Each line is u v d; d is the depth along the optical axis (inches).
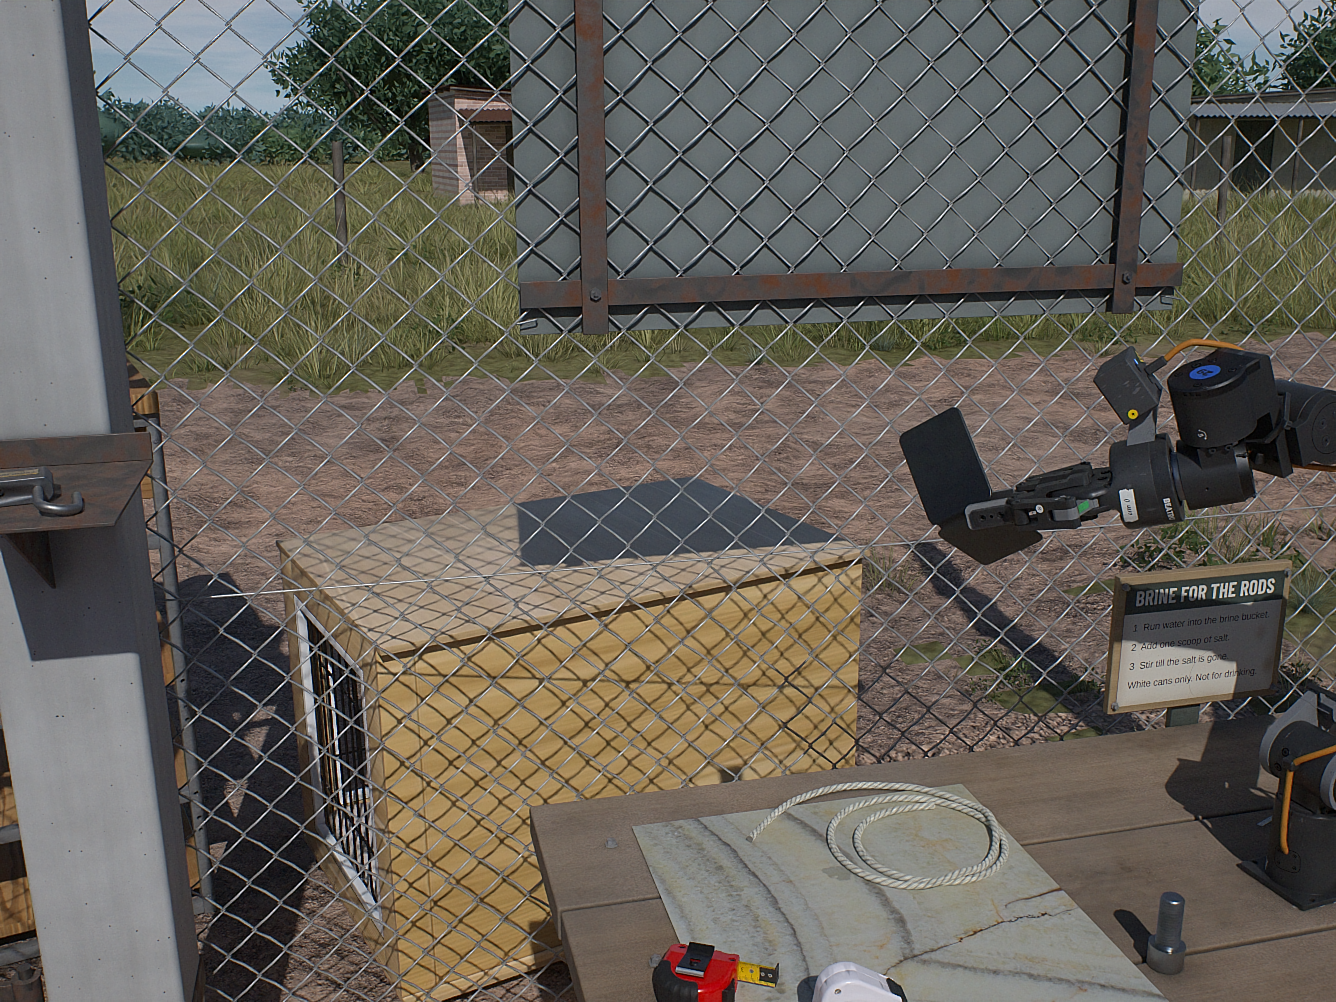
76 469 51.73
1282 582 59.56
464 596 82.25
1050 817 52.68
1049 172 66.28
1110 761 57.37
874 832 51.56
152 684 58.28
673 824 52.29
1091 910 46.28
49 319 51.13
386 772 76.87
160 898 58.47
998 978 42.47
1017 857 49.66
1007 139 65.28
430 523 97.98
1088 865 49.16
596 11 58.24
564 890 47.81
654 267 62.74
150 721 57.12
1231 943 44.32
